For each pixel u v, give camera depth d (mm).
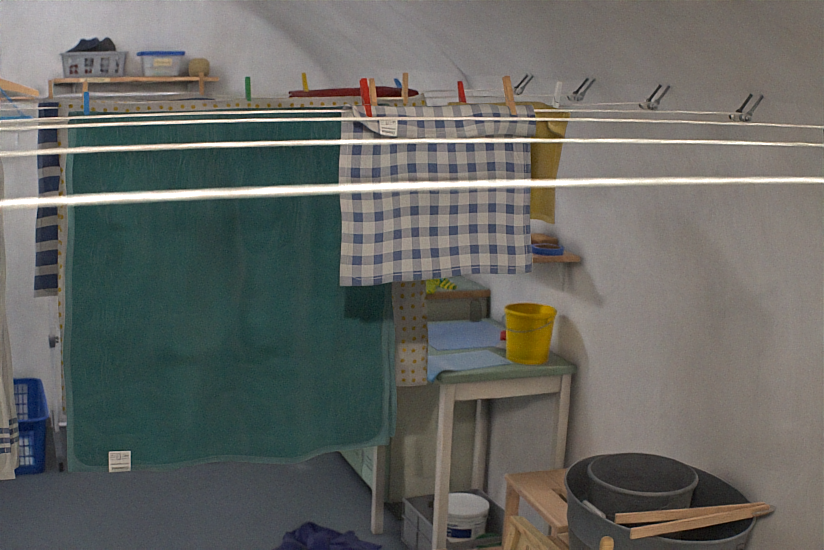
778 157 2026
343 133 1678
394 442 3788
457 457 3892
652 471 2598
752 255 2299
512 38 2695
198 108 2205
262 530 3744
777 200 2117
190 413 1999
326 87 4793
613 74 2419
